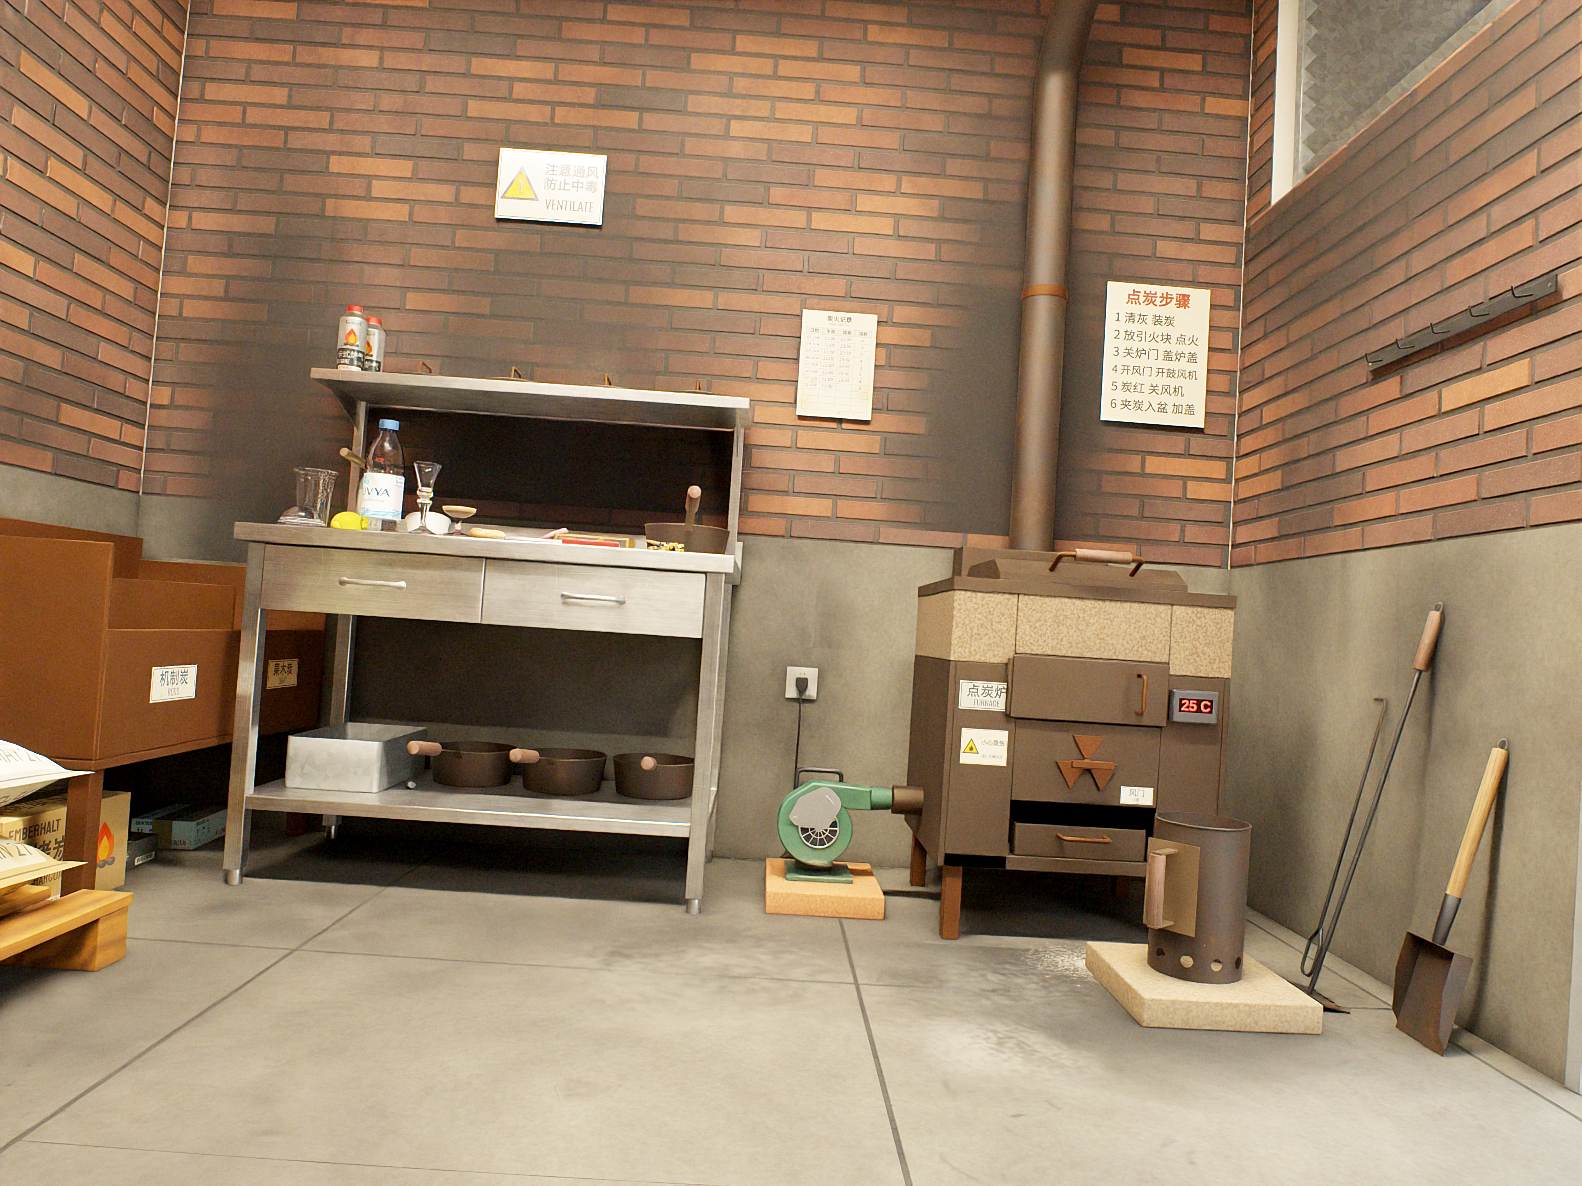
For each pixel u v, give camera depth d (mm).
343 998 1633
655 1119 1306
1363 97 2492
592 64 2894
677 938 2071
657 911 2262
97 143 2526
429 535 2230
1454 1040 1757
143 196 2733
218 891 2170
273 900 2136
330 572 2240
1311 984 1928
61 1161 1101
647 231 2881
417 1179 1126
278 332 2839
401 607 2243
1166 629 2214
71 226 2456
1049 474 2755
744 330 2881
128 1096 1258
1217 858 1838
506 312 2861
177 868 2326
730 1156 1226
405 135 2871
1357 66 2499
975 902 2524
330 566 2240
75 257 2483
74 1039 1401
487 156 2873
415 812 2238
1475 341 1917
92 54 2479
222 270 2840
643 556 2243
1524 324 1789
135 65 2647
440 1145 1203
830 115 2908
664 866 2688
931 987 1883
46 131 2345
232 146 2855
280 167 2853
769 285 2888
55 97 2366
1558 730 1648
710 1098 1376
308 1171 1124
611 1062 1468
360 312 2621
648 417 2752
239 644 2333
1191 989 1795
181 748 2120
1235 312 2928
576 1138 1243
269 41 2867
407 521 2674
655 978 1832
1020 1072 1525
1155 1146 1316
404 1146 1194
